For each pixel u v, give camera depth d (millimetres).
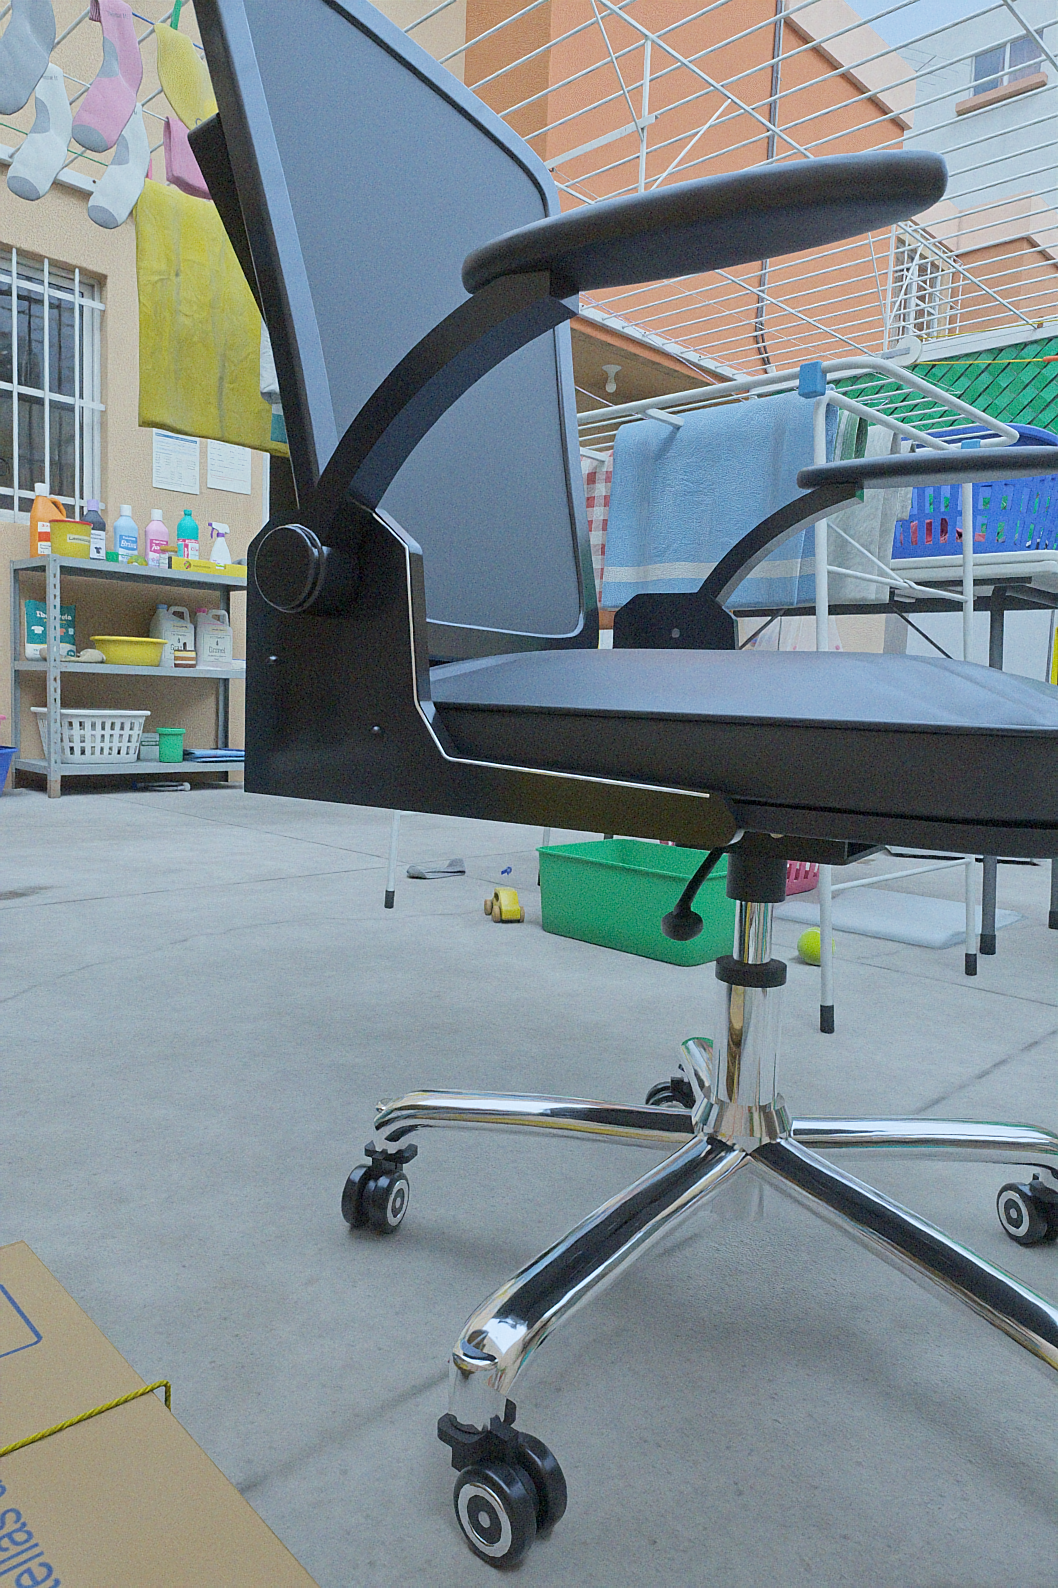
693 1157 751
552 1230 910
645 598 1101
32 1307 619
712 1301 812
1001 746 478
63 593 4326
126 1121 1100
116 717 4143
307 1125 1107
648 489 1774
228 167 741
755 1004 777
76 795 4096
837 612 2664
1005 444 1778
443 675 687
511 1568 557
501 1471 558
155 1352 724
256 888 2378
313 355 747
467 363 564
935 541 2031
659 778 564
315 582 610
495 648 898
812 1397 704
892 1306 815
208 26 717
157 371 2862
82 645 4400
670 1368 729
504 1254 868
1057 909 2264
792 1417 683
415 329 865
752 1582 554
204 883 2413
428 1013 1508
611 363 5975
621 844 2228
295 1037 1383
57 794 3972
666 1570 559
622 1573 556
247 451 4843
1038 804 479
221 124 729
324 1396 686
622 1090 1241
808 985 1738
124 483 4460
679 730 555
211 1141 1060
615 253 502
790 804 530
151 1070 1246
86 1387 551
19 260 4153
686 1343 758
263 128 732
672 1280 839
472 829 3545
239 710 4944
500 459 952
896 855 3319
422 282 882
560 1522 589
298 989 1601
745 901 776
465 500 895
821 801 520
